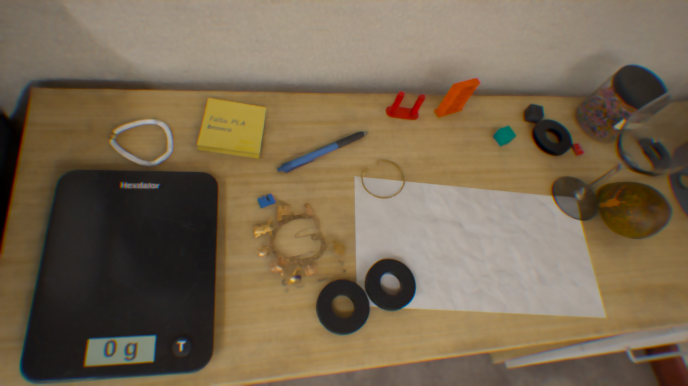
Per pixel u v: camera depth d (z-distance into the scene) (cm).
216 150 56.6
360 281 53.1
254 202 55.0
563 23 63.0
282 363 47.4
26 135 53.1
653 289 60.8
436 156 63.7
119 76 60.3
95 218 48.5
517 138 68.3
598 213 64.9
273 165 57.8
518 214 62.0
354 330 49.4
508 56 67.7
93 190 49.9
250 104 61.4
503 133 65.5
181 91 60.1
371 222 56.9
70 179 49.9
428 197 60.3
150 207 50.3
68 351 42.5
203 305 46.7
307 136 60.9
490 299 55.4
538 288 57.4
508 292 56.3
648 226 57.0
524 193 63.8
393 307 51.5
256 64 61.8
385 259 53.9
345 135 62.2
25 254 47.2
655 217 56.7
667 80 79.7
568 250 60.9
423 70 67.9
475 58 67.1
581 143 70.5
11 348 43.2
